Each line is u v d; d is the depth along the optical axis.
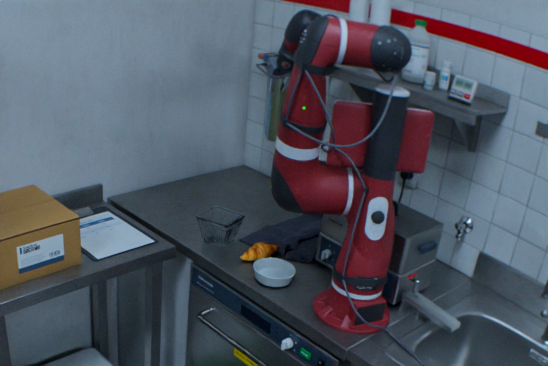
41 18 1.688
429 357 1.619
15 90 1.765
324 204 1.467
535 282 1.627
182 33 2.019
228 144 2.415
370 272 1.486
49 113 1.878
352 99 1.959
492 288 1.761
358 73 1.654
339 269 1.532
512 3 1.370
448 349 1.685
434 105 1.494
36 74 1.779
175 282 2.072
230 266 1.799
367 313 1.543
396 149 1.332
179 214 2.080
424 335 1.547
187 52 2.074
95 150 2.057
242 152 2.483
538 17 1.325
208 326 1.849
